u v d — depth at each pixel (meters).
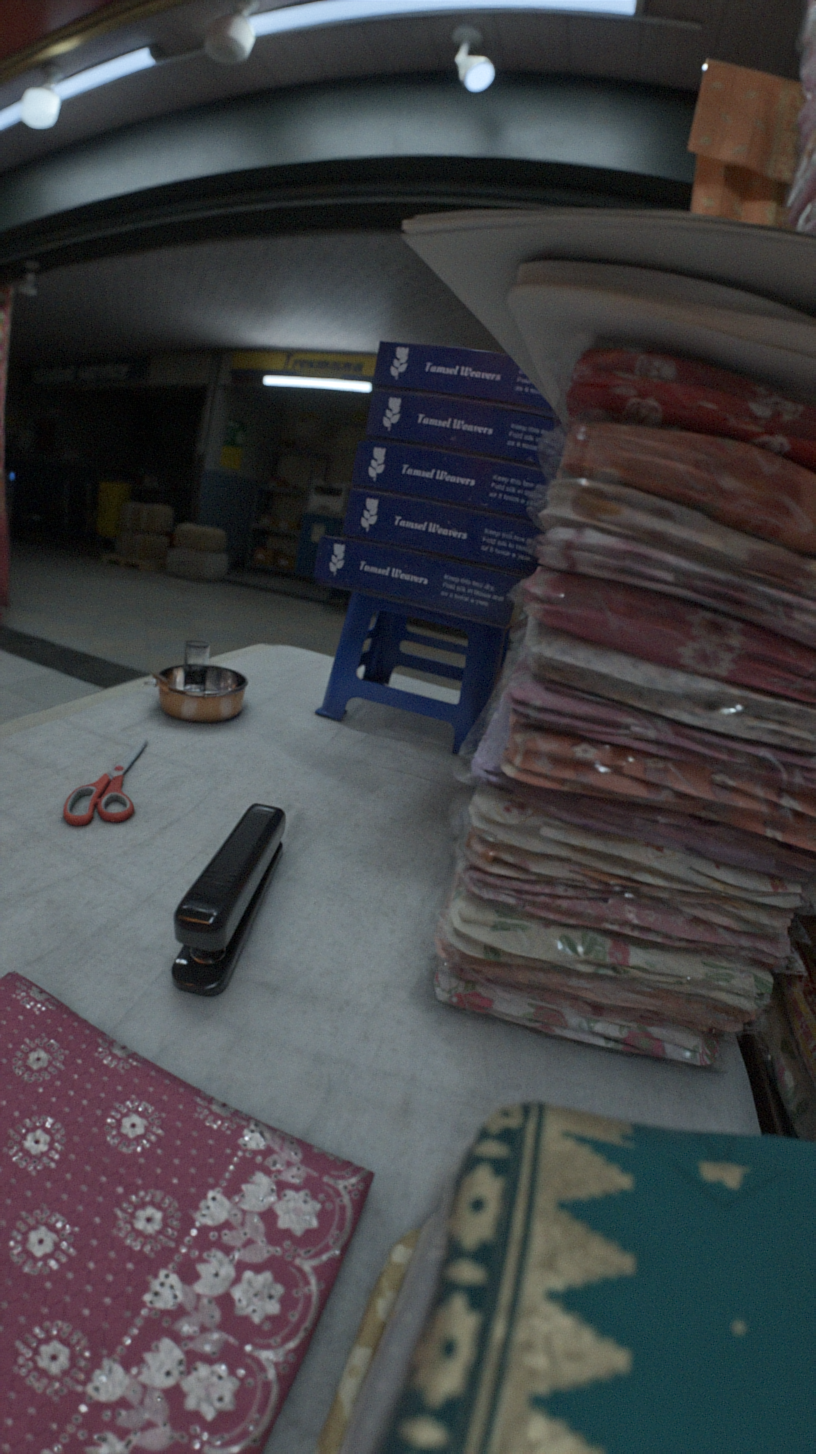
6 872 0.381
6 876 0.377
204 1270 0.164
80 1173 0.186
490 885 0.341
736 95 0.581
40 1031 0.251
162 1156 0.210
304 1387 0.134
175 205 1.421
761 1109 0.320
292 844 0.536
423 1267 0.128
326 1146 0.255
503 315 0.295
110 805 0.516
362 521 0.672
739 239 0.154
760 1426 0.058
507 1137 0.144
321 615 4.326
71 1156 0.192
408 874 0.531
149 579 4.511
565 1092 0.317
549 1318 0.090
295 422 5.991
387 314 3.281
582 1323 0.088
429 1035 0.348
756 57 0.671
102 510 5.952
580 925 0.347
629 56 0.803
